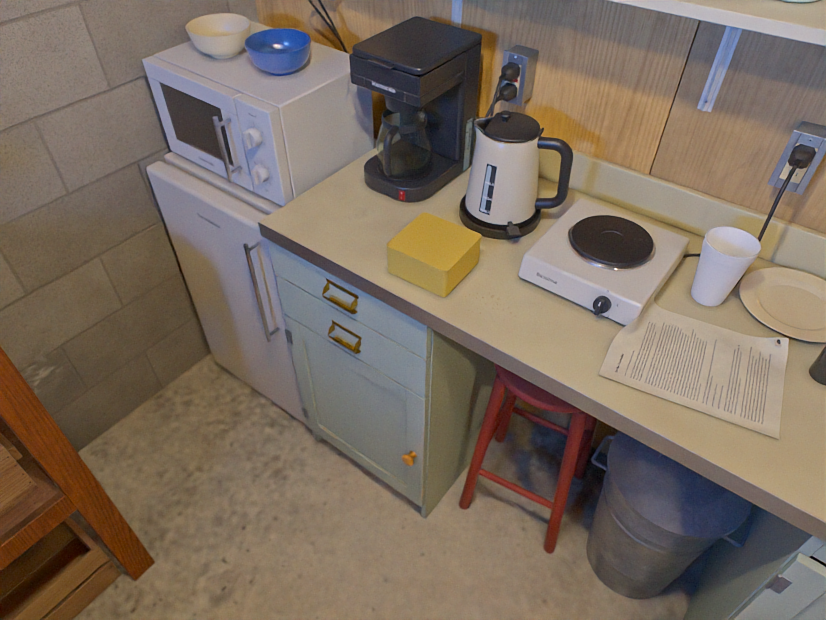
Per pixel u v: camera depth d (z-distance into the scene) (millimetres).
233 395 2116
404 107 1274
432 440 1519
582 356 1058
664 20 1124
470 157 1470
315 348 1569
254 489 1861
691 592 1650
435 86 1215
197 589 1652
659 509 1314
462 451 1795
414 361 1292
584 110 1320
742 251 1109
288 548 1731
